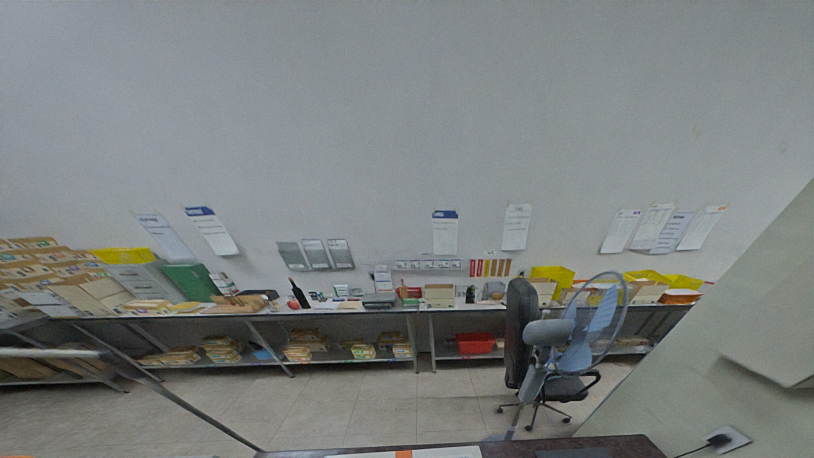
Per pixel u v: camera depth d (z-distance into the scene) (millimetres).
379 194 1654
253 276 2052
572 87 1325
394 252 1960
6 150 1395
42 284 1645
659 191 1729
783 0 1149
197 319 1883
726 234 1992
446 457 796
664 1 1134
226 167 1504
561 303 1981
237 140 1414
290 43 1168
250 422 1975
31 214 1635
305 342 2371
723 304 643
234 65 1209
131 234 1760
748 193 1770
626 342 2527
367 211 1728
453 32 1168
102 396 2247
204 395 2256
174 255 1876
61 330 2368
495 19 1147
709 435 696
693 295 1944
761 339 520
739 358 560
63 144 1389
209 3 1076
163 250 1846
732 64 1293
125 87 1243
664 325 2754
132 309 1780
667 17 1168
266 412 2070
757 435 598
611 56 1250
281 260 1961
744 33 1217
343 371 2577
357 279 2123
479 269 2061
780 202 1828
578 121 1430
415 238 1886
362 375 2516
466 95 1327
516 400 2191
